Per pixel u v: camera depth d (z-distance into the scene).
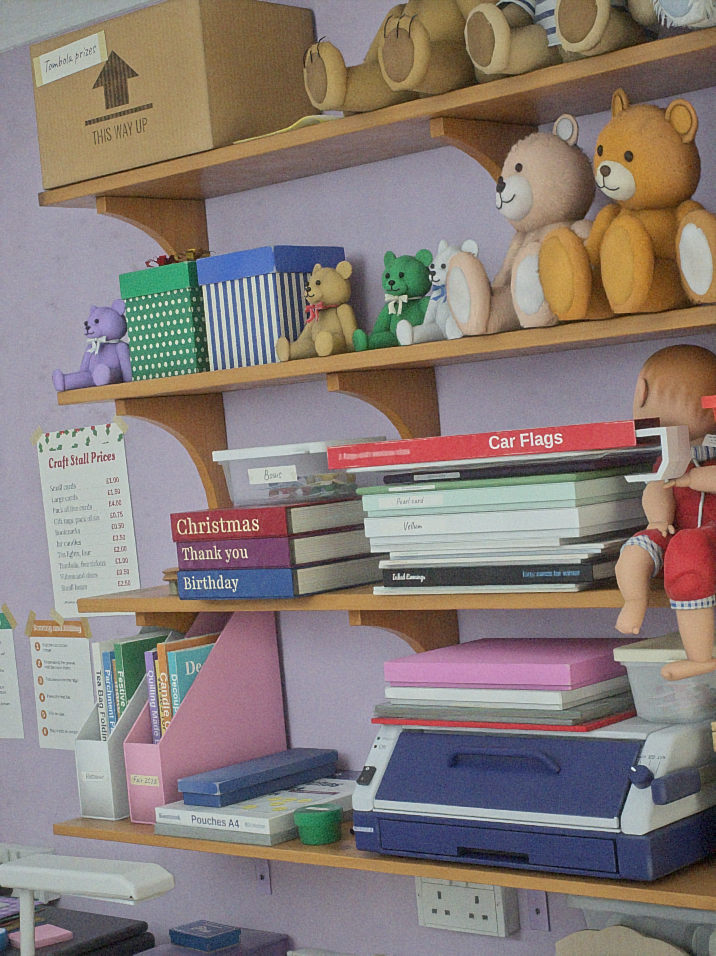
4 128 3.015
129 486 2.883
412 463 2.201
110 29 2.497
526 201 2.101
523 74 2.065
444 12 2.182
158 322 2.529
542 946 2.420
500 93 2.087
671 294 1.959
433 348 2.179
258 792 2.473
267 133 2.467
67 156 2.573
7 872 2.444
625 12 2.019
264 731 2.648
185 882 2.868
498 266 2.381
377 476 2.545
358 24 2.504
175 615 2.637
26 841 3.124
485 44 2.031
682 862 1.989
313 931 2.694
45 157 2.603
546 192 2.103
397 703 2.245
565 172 2.105
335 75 2.153
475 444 2.110
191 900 2.863
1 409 3.078
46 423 3.003
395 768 2.203
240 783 2.444
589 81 2.044
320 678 2.645
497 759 2.116
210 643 2.608
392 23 2.082
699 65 2.009
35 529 3.043
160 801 2.507
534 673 2.103
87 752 2.600
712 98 2.159
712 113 2.161
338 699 2.625
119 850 2.966
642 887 1.954
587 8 1.948
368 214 2.519
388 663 2.243
